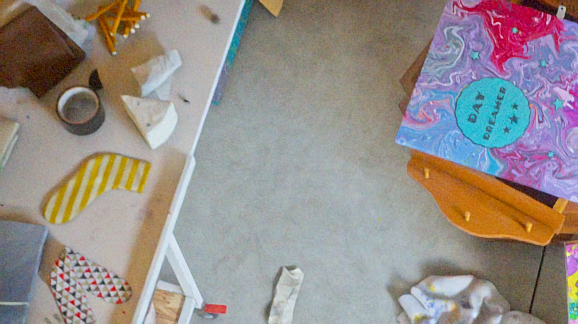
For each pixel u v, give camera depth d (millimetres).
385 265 3268
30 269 2415
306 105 3414
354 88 3431
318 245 3286
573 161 2713
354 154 3368
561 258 3275
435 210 3317
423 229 3300
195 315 3225
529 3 2935
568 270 2908
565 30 2788
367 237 3293
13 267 2416
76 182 2487
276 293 3235
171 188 2488
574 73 2763
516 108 2742
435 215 3313
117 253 2444
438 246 3285
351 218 3310
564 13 2837
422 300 3197
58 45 2558
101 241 2452
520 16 2796
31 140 2521
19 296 2397
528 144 2722
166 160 2507
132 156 2510
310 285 3251
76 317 2400
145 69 2548
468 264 3269
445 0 3518
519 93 2750
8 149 2505
